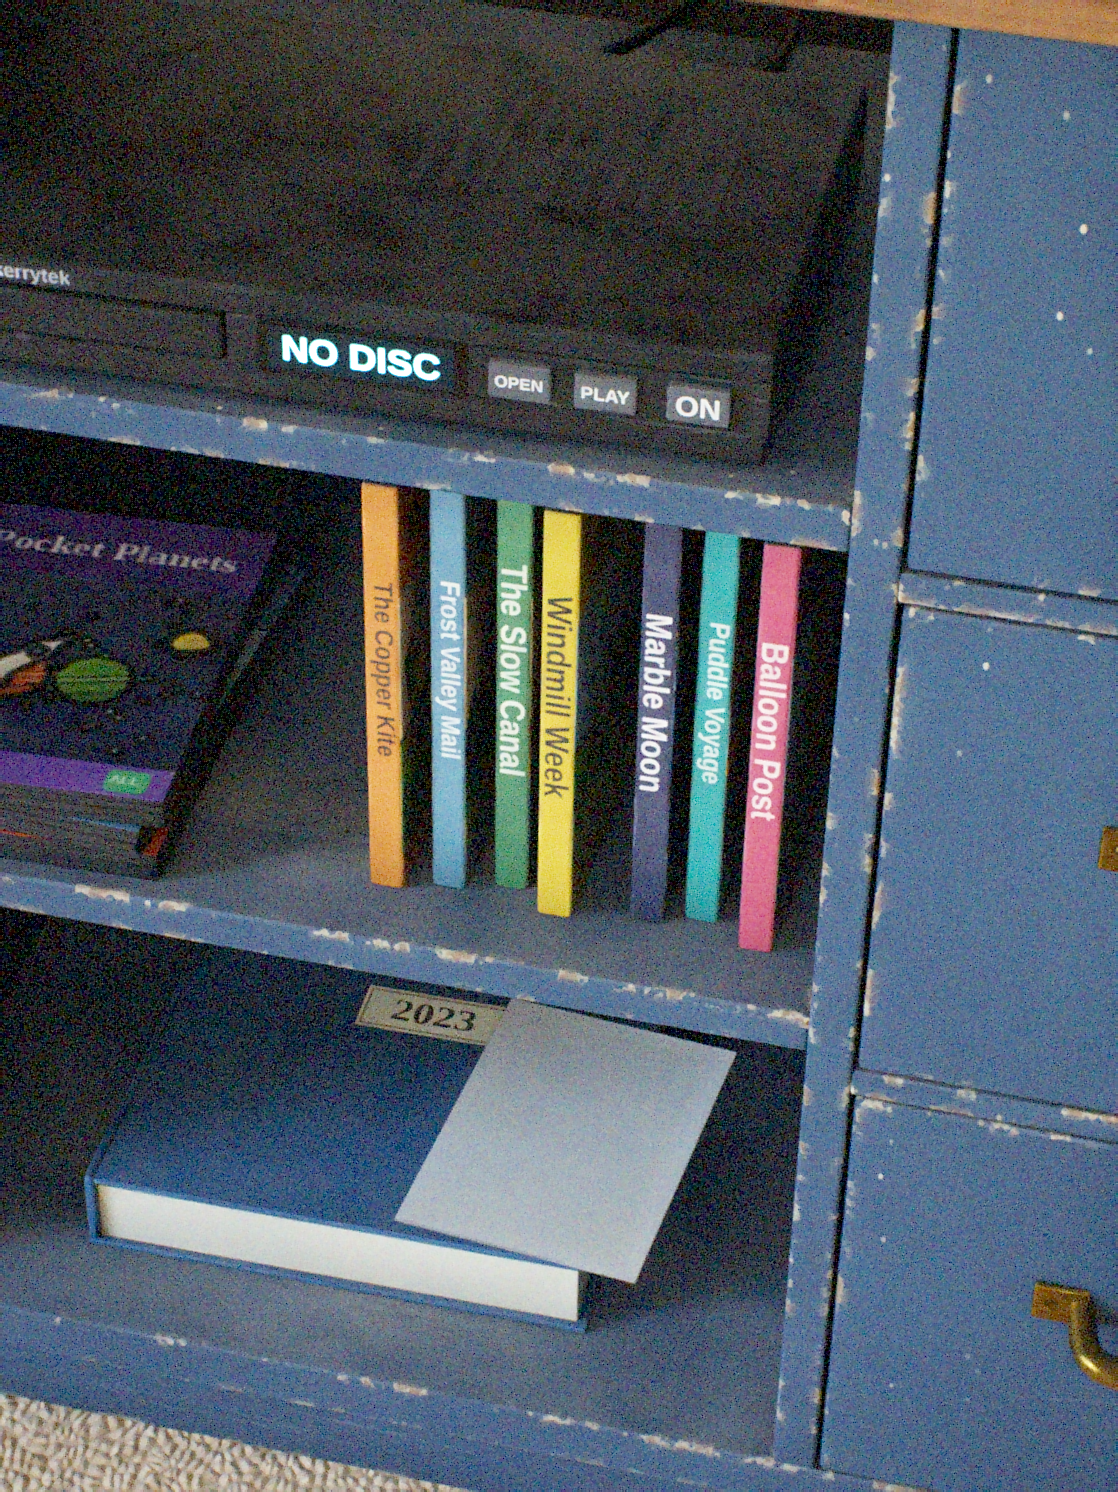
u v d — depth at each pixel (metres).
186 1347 1.464
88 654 1.373
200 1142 1.503
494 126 1.238
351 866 1.333
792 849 1.304
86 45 1.286
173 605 1.402
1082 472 1.090
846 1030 1.260
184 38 1.292
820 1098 1.284
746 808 1.329
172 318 1.154
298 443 1.165
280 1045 1.554
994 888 1.202
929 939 1.223
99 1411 1.538
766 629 1.202
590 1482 1.483
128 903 1.318
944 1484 1.397
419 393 1.151
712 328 1.125
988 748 1.165
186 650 1.376
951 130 1.030
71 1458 1.520
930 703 1.160
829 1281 1.342
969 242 1.050
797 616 1.198
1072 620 1.125
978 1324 1.336
